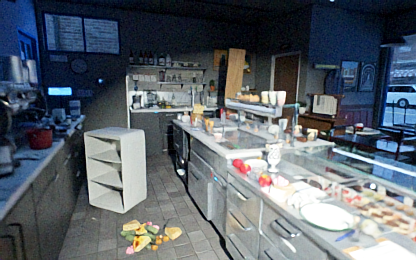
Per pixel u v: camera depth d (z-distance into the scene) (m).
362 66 4.804
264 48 5.551
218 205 2.175
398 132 4.651
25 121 2.321
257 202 1.475
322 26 4.310
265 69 5.555
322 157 2.243
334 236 1.009
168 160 4.525
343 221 1.081
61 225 1.976
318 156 2.223
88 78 4.638
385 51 4.907
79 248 2.095
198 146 2.584
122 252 2.055
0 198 0.990
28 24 3.805
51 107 4.496
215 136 2.378
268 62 5.434
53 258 1.704
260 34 5.673
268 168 1.819
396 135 4.790
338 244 0.959
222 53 5.527
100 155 2.780
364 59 4.823
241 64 3.719
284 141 2.326
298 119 4.435
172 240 2.222
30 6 3.947
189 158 3.167
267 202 1.367
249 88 5.903
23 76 2.457
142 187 2.866
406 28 4.537
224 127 3.025
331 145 2.256
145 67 4.984
